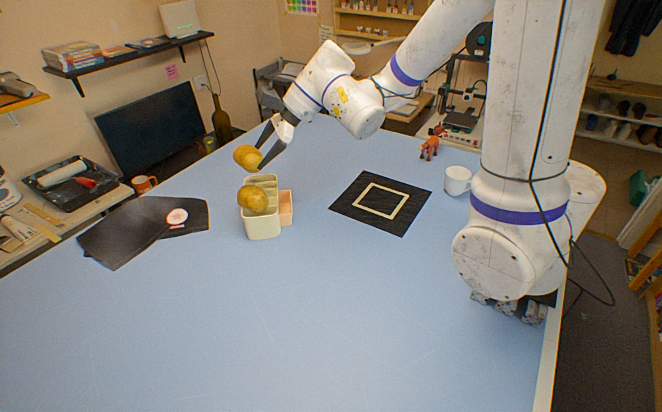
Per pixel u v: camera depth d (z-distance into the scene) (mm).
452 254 690
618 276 1957
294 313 844
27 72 1439
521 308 845
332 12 2298
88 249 999
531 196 550
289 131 904
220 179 1291
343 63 844
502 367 735
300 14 2433
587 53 449
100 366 750
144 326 823
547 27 429
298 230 1071
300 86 868
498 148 543
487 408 674
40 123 1536
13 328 824
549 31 431
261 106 2710
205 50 2120
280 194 1151
